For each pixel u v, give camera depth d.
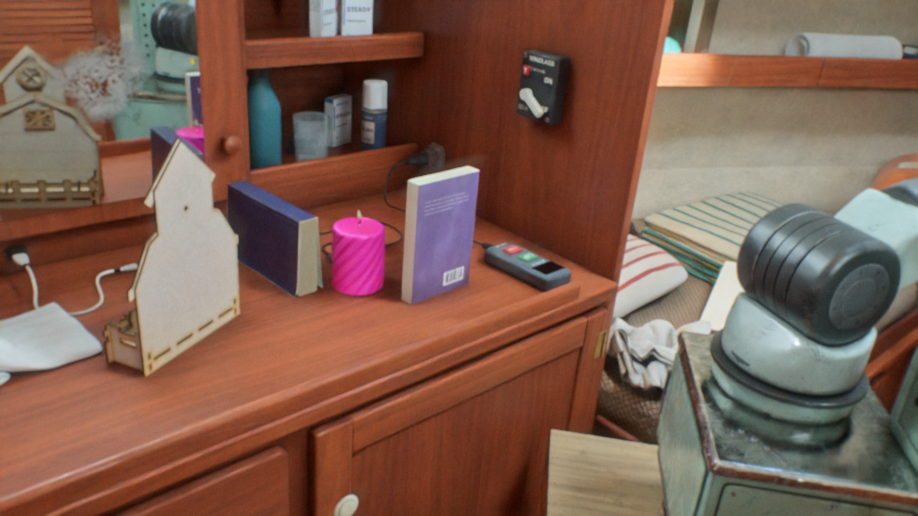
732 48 1.951
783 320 0.785
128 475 0.685
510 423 1.083
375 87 1.355
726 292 1.501
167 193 0.796
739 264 0.804
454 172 1.010
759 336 0.791
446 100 1.346
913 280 0.773
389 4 1.406
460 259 1.066
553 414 1.155
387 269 1.122
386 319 0.987
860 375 0.776
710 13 1.793
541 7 1.135
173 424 0.761
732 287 1.508
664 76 1.670
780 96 2.054
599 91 1.089
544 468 1.140
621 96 1.062
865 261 0.714
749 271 0.790
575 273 1.161
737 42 1.949
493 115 1.264
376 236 1.016
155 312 0.821
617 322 1.301
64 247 1.064
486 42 1.238
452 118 1.344
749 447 0.731
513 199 1.273
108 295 0.987
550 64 1.110
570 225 1.189
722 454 0.718
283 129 1.526
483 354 0.998
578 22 1.090
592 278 1.149
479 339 0.960
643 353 1.251
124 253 1.102
